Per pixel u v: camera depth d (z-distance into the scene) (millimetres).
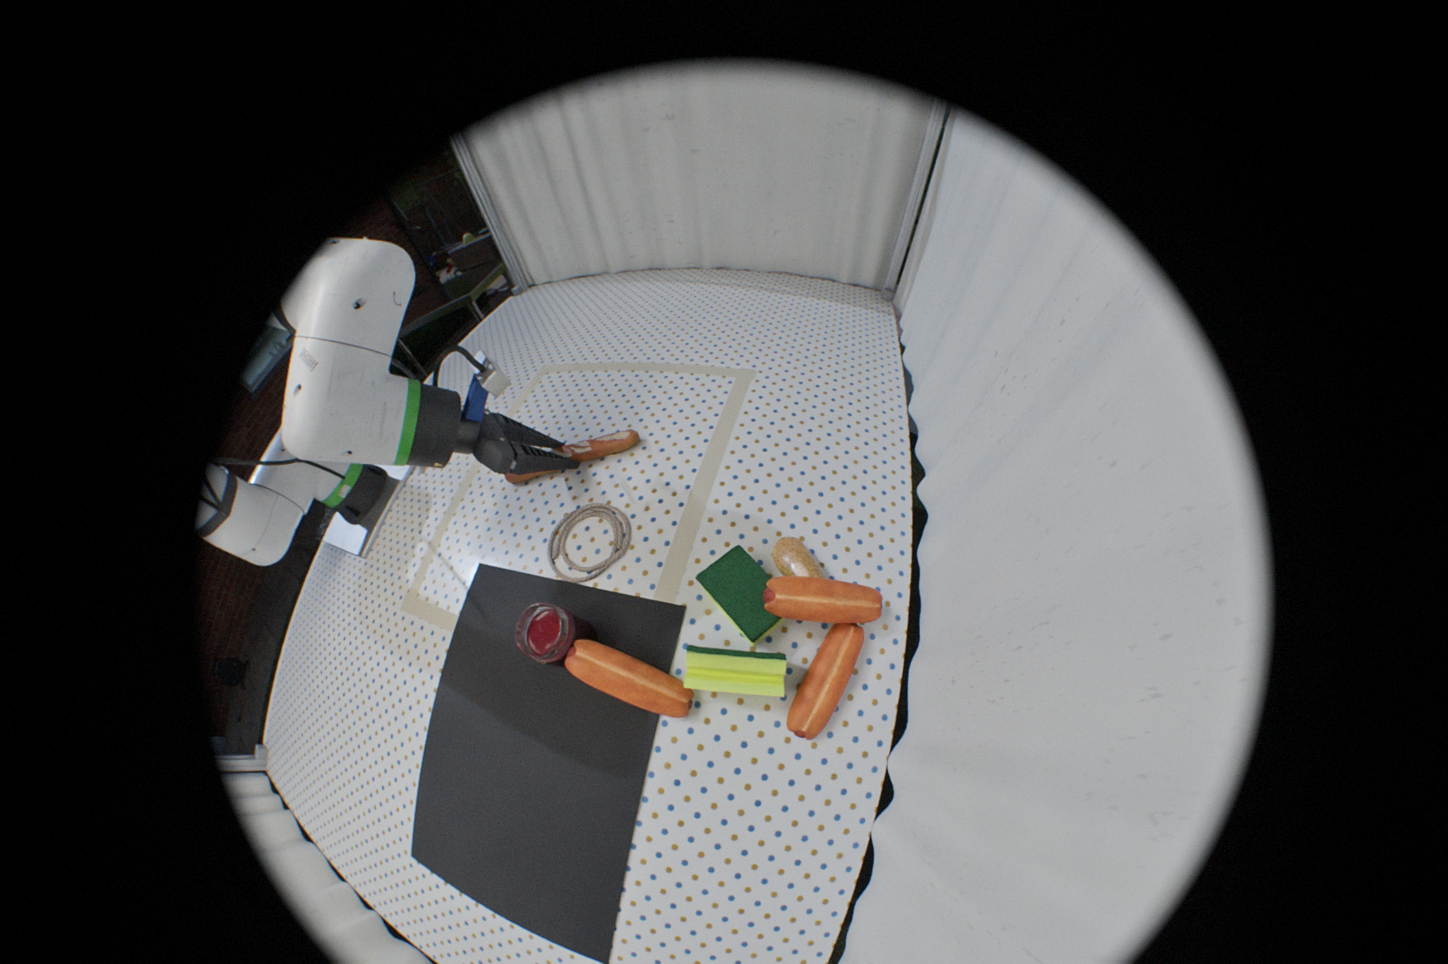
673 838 319
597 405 525
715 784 338
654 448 483
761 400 511
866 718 355
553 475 477
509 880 291
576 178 459
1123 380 101
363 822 300
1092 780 103
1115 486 123
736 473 462
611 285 718
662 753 350
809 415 498
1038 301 174
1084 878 83
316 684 372
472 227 5000
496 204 489
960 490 336
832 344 570
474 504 470
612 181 473
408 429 228
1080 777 111
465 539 449
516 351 625
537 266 724
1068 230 106
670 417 504
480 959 246
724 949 271
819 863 304
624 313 643
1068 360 154
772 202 513
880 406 506
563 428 511
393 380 202
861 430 487
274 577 1543
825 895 291
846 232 546
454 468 503
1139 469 104
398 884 272
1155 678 84
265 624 1396
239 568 1268
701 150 395
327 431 159
